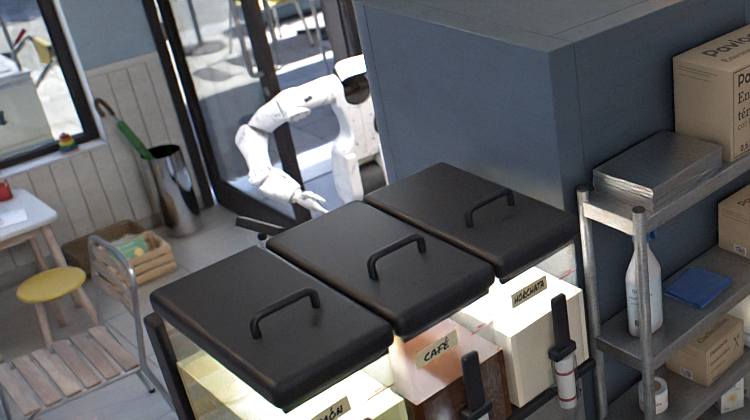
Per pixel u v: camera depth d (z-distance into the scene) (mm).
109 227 4862
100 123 4744
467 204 1723
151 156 4840
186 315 1430
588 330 1928
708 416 2287
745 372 2146
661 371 2124
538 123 1715
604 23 1760
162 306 1467
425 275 1506
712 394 2049
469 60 1782
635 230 1672
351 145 3600
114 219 4909
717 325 2109
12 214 4217
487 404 1558
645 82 1856
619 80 1791
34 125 4853
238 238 4951
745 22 2081
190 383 1541
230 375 1390
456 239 1611
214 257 4780
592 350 1912
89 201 4785
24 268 4629
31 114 4828
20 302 4468
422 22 1837
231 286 1499
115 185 4865
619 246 1935
